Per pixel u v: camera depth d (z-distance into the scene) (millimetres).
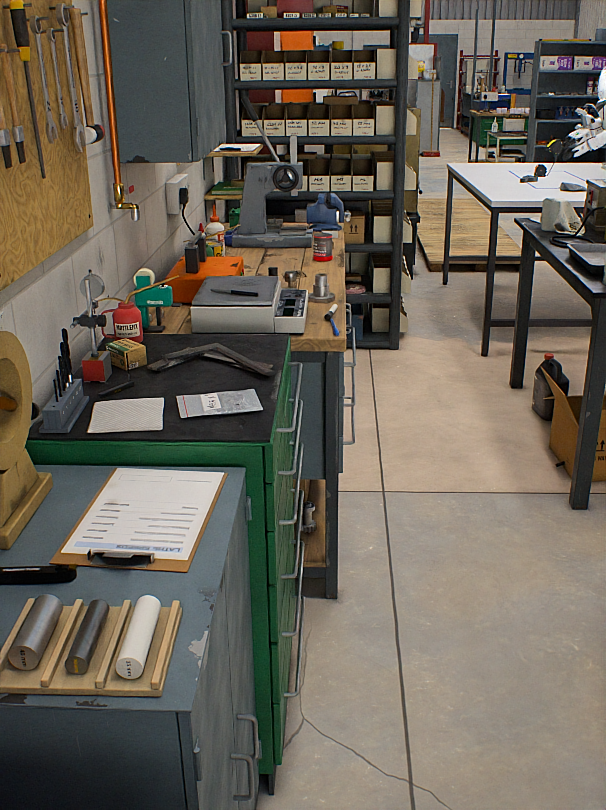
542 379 3947
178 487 1525
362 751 2093
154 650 1093
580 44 9602
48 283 1834
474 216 8416
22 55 1536
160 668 1043
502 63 18883
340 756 2079
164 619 1154
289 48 8884
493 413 4055
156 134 2305
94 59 2151
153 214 2872
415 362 4731
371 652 2446
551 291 6106
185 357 2016
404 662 2404
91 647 1067
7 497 1365
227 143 4510
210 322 2337
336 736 2142
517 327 4220
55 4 1792
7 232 1556
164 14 2182
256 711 1865
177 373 1938
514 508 3210
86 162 2041
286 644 2103
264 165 3330
